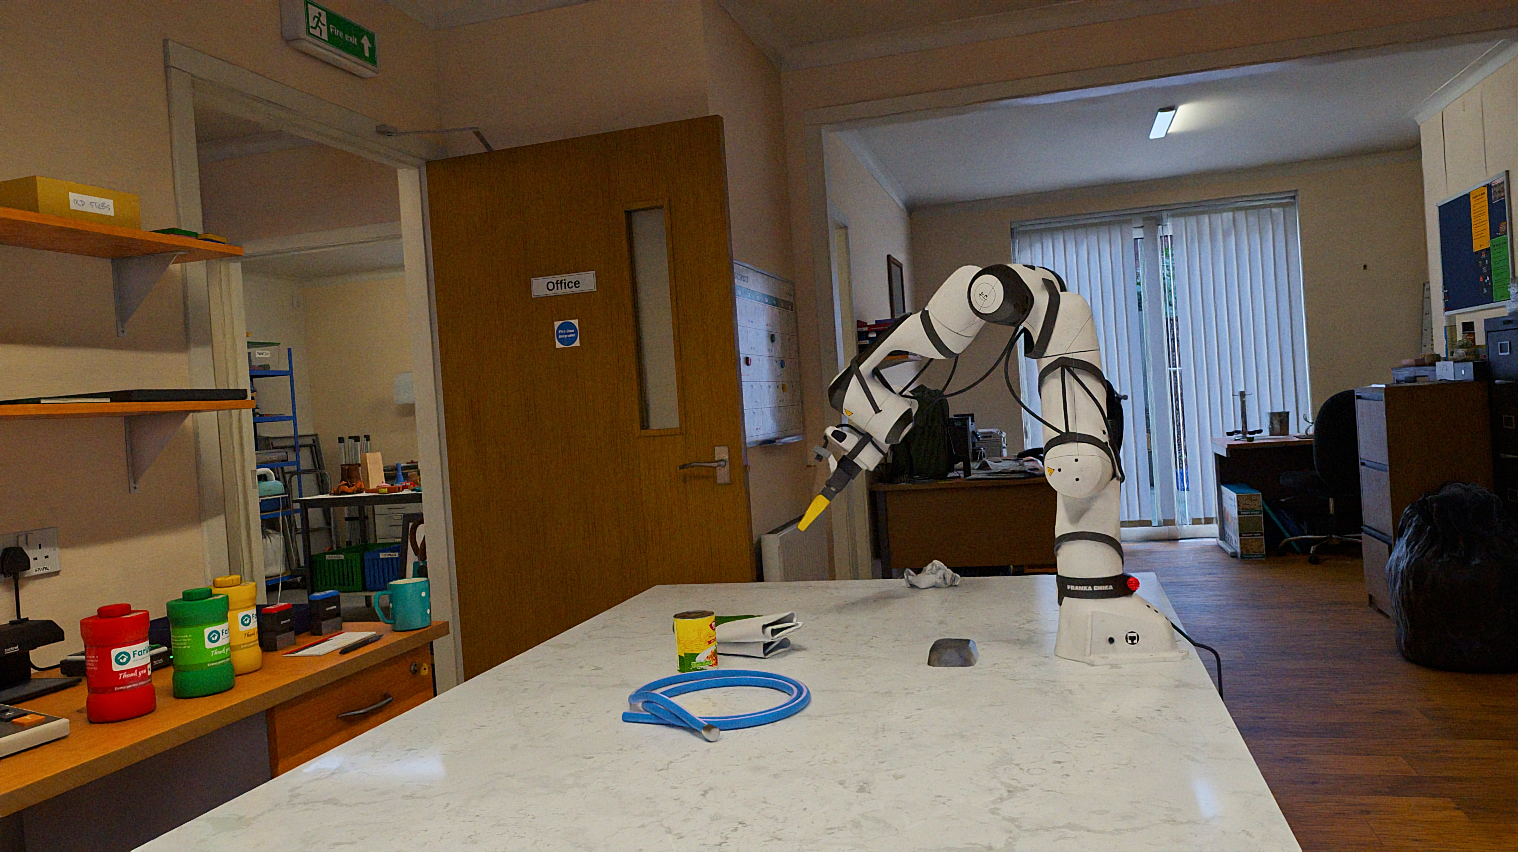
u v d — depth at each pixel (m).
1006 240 7.725
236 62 2.616
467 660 3.393
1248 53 3.730
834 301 4.175
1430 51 4.773
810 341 4.193
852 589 2.664
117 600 2.191
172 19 2.430
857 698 1.694
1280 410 7.347
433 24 3.472
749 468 3.102
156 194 2.354
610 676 1.951
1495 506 4.001
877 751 1.434
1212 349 7.449
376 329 9.132
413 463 8.880
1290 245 7.295
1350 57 3.730
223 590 1.820
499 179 3.297
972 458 6.664
